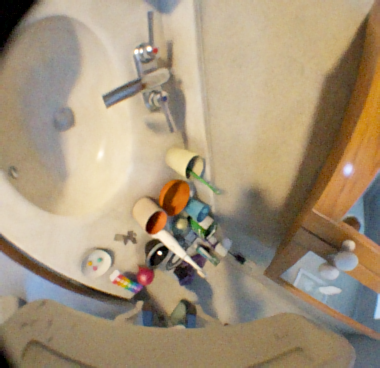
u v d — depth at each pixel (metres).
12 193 0.089
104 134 0.317
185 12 0.162
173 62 0.269
